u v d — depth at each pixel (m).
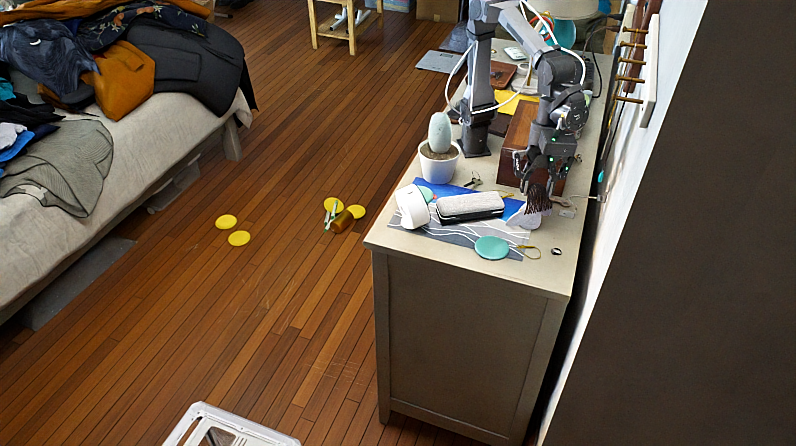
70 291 2.236
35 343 2.071
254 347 2.056
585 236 1.610
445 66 3.797
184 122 2.412
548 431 1.272
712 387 0.990
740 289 0.837
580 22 2.231
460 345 1.407
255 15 4.597
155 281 2.310
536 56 1.116
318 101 3.481
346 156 3.014
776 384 0.931
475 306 1.289
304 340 2.080
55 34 2.241
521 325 1.272
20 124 1.964
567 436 1.257
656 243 0.840
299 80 3.701
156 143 2.276
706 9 0.619
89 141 2.003
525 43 1.147
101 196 2.056
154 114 2.246
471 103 1.389
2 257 1.748
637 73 1.192
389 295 1.383
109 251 2.399
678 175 0.757
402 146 3.088
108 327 2.127
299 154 3.029
